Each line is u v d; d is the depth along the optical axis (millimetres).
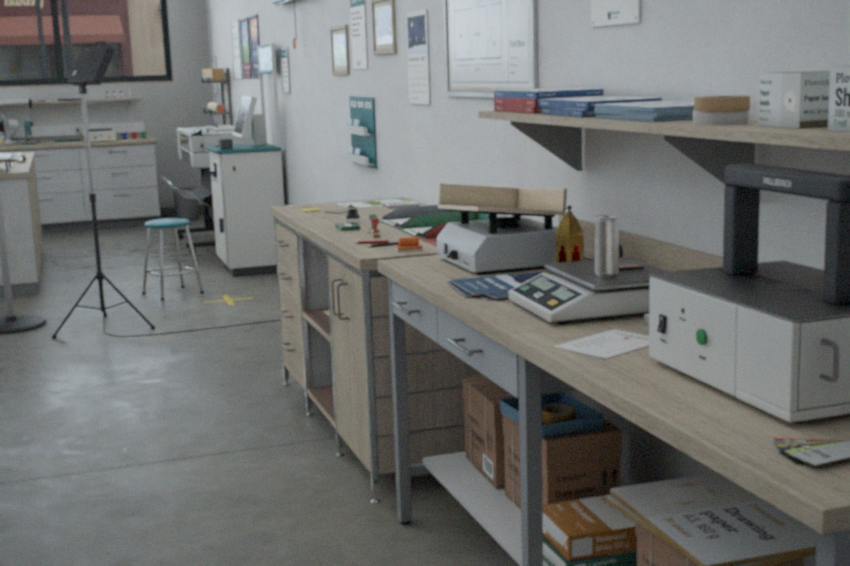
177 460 4369
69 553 3544
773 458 1675
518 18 3901
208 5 11523
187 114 11834
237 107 10287
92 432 4751
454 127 4667
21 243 7767
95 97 11508
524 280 3040
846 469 1621
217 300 7443
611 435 3039
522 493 2597
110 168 11084
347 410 4123
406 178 5392
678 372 2152
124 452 4483
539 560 2613
